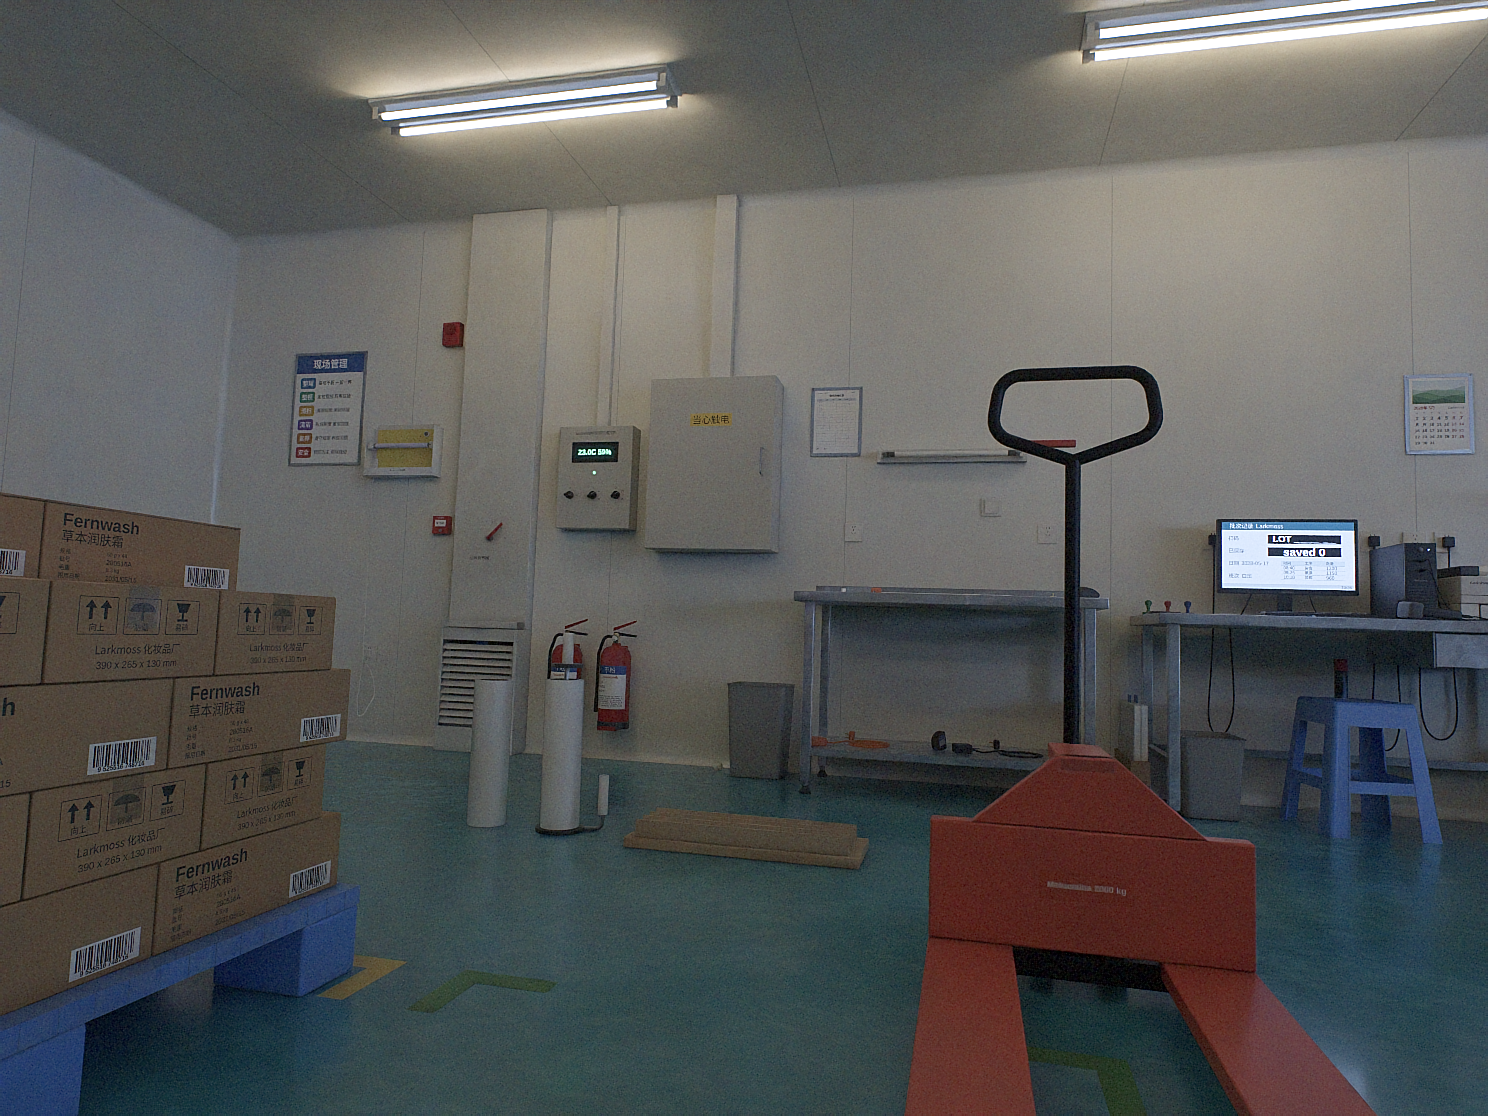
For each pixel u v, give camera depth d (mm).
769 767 3943
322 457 4941
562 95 3560
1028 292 4129
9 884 1096
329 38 3357
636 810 3184
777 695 3947
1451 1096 1329
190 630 1346
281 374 5057
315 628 1604
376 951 1757
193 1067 1287
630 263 4609
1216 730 3798
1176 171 4020
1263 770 3744
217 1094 1217
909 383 4223
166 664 1307
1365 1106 1119
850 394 4278
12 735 1097
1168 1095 1303
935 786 3910
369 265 4979
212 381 5065
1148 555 3917
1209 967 1584
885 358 4259
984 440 4121
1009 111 3672
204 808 1378
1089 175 4105
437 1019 1468
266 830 1498
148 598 1276
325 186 4517
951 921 1685
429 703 4672
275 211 4818
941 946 1644
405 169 4318
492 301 4694
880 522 4201
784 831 2619
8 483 4000
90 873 1198
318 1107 1194
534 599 4581
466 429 4668
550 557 4580
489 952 1773
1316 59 3282
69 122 4002
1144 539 3926
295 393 5016
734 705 3991
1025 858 1664
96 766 1204
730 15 3155
